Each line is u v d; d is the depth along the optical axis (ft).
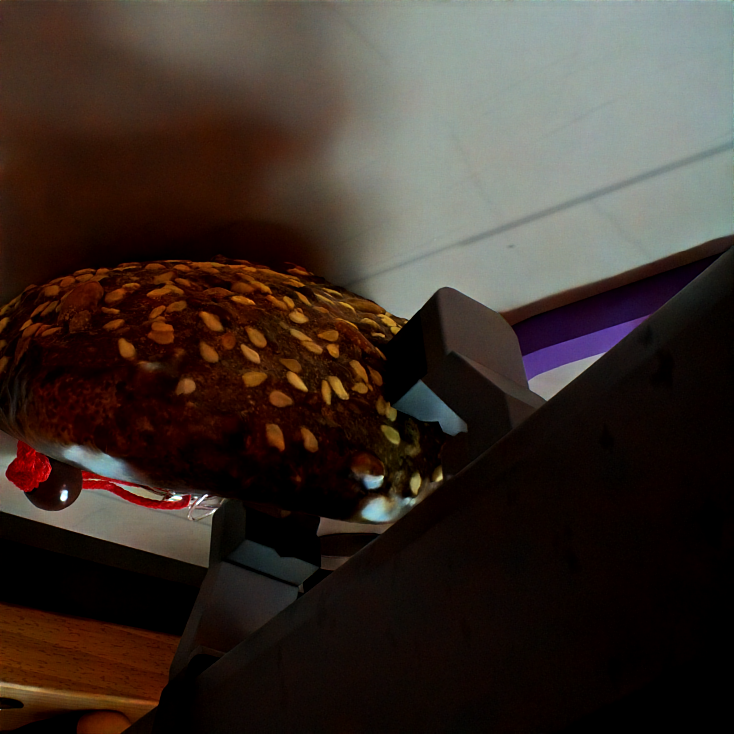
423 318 0.513
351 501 0.496
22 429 0.483
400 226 0.630
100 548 3.532
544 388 0.875
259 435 0.470
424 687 0.348
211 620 0.612
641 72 0.486
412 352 0.510
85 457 0.472
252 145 0.553
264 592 0.630
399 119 0.529
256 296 0.526
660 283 0.677
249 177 0.581
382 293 0.713
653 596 0.271
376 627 0.389
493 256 0.663
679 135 0.534
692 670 0.253
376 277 0.692
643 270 0.677
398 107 0.520
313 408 0.490
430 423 0.531
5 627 1.447
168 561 3.288
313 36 0.470
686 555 0.266
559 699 0.288
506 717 0.306
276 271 0.611
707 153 0.548
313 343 0.511
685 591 0.262
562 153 0.554
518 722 0.300
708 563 0.258
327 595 0.434
